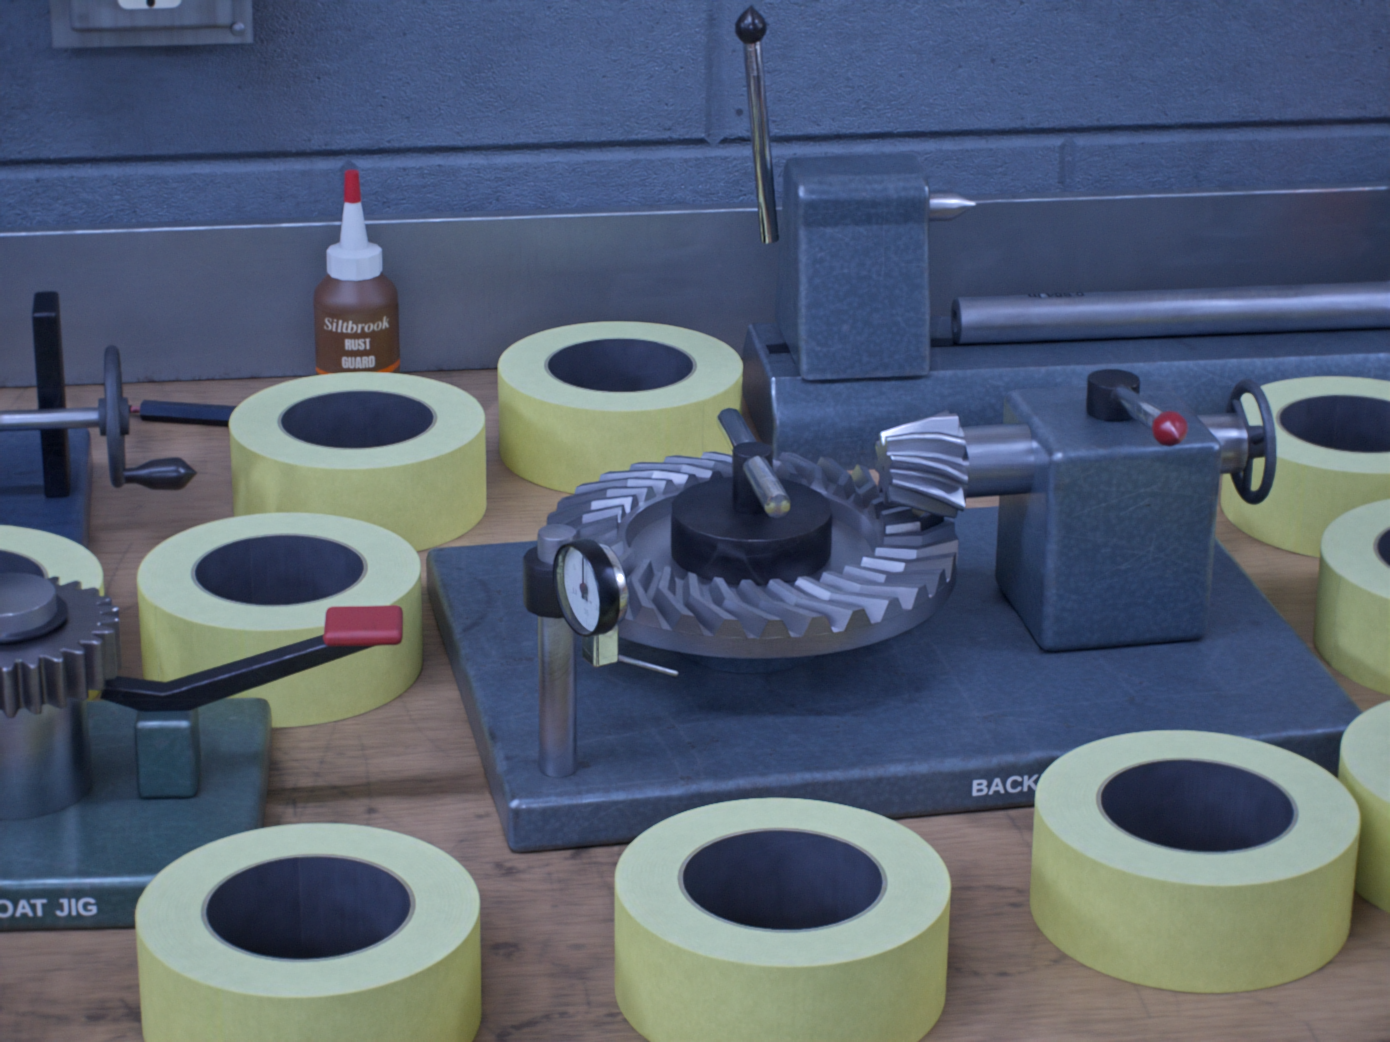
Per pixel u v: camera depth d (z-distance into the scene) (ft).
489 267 6.226
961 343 5.999
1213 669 5.018
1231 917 4.319
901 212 5.818
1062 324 5.991
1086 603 5.028
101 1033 4.251
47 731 4.549
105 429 5.412
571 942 4.462
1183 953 4.343
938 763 4.749
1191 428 5.008
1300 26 6.358
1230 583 5.291
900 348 5.864
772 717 4.863
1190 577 5.046
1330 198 6.393
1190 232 6.383
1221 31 6.341
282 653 4.609
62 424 5.413
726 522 4.949
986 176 6.396
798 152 6.327
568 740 4.674
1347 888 4.430
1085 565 5.002
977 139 6.363
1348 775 4.586
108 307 6.160
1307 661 5.046
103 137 6.139
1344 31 6.374
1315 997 4.359
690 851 4.364
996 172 6.395
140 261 6.133
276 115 6.165
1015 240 6.342
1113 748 4.633
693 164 6.309
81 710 4.599
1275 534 5.615
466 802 4.803
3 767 4.548
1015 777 4.774
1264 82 6.394
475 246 6.206
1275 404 5.772
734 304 6.319
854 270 5.830
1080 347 6.006
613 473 5.200
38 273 6.116
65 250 6.106
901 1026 4.214
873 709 4.889
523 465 5.837
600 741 4.791
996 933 4.494
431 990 4.119
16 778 4.557
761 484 4.859
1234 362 5.961
